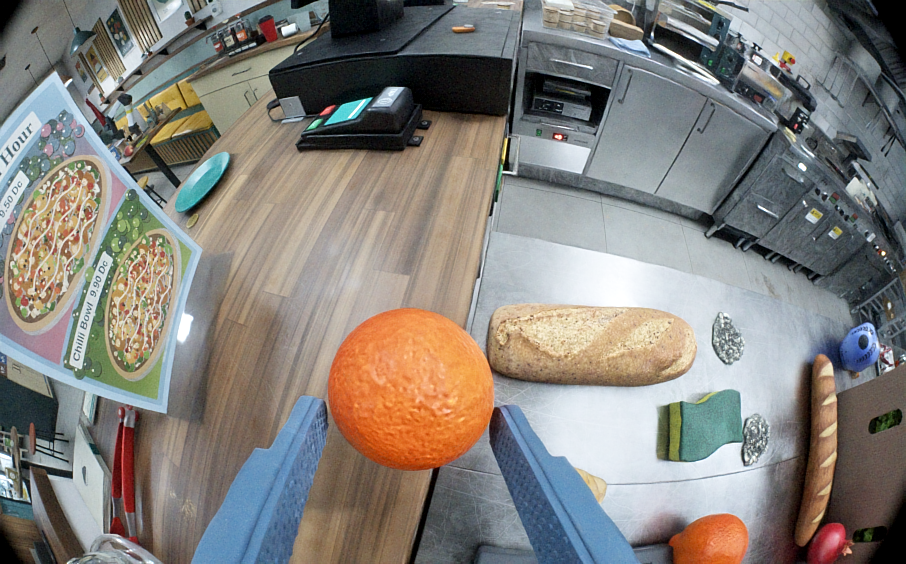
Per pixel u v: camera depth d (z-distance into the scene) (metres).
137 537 0.122
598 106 1.145
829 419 0.129
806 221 0.806
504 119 0.402
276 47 1.081
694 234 1.408
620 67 0.847
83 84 1.173
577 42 0.812
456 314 0.258
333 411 0.109
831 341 0.215
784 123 0.634
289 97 0.422
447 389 0.100
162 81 1.594
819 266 0.951
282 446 0.078
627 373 0.227
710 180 1.109
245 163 0.404
